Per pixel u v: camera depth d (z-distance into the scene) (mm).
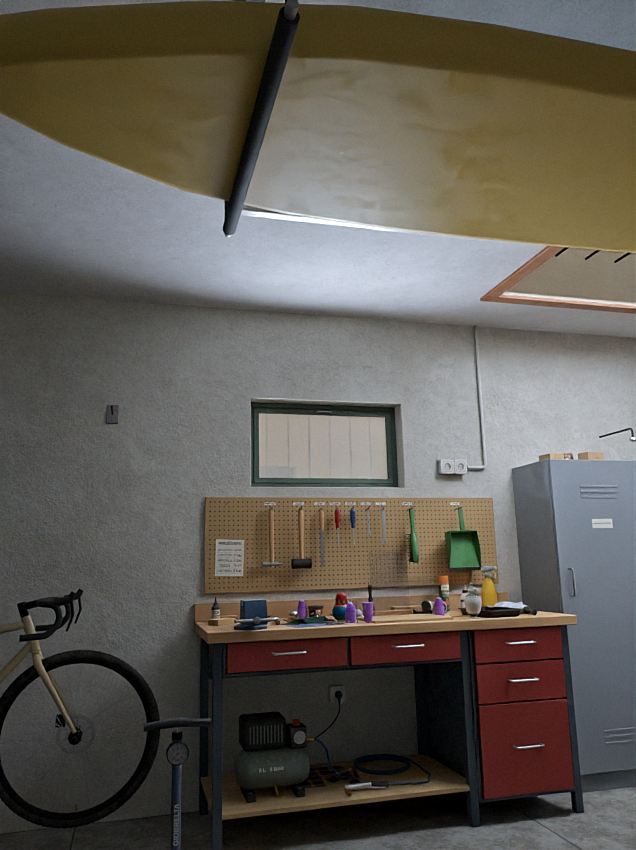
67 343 3643
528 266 3406
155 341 3767
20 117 1687
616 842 2874
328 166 1863
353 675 3686
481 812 3254
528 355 4366
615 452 4391
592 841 2890
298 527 3703
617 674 3646
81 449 3556
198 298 3757
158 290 3636
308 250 3215
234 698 3508
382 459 4089
